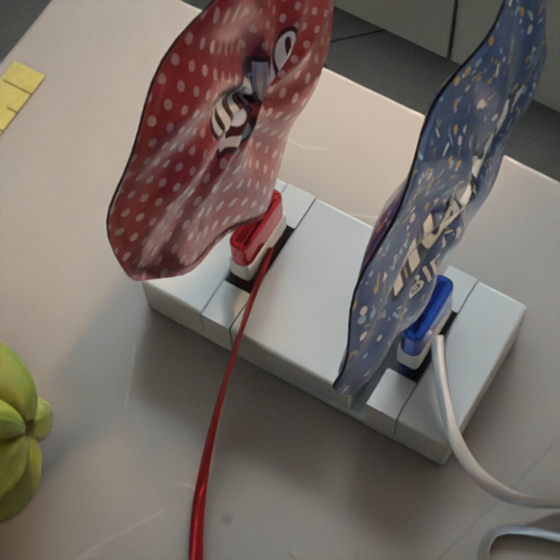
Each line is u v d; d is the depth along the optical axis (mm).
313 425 489
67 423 492
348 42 1634
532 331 502
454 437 458
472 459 461
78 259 520
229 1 343
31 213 529
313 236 494
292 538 472
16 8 1673
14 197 532
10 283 516
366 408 471
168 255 404
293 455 485
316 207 499
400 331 403
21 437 443
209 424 491
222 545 472
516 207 523
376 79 1610
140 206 364
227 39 359
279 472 482
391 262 344
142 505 479
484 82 341
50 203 530
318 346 476
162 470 484
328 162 534
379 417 472
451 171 345
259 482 481
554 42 1394
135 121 545
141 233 371
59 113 547
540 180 528
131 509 478
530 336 501
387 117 542
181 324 507
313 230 495
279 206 470
